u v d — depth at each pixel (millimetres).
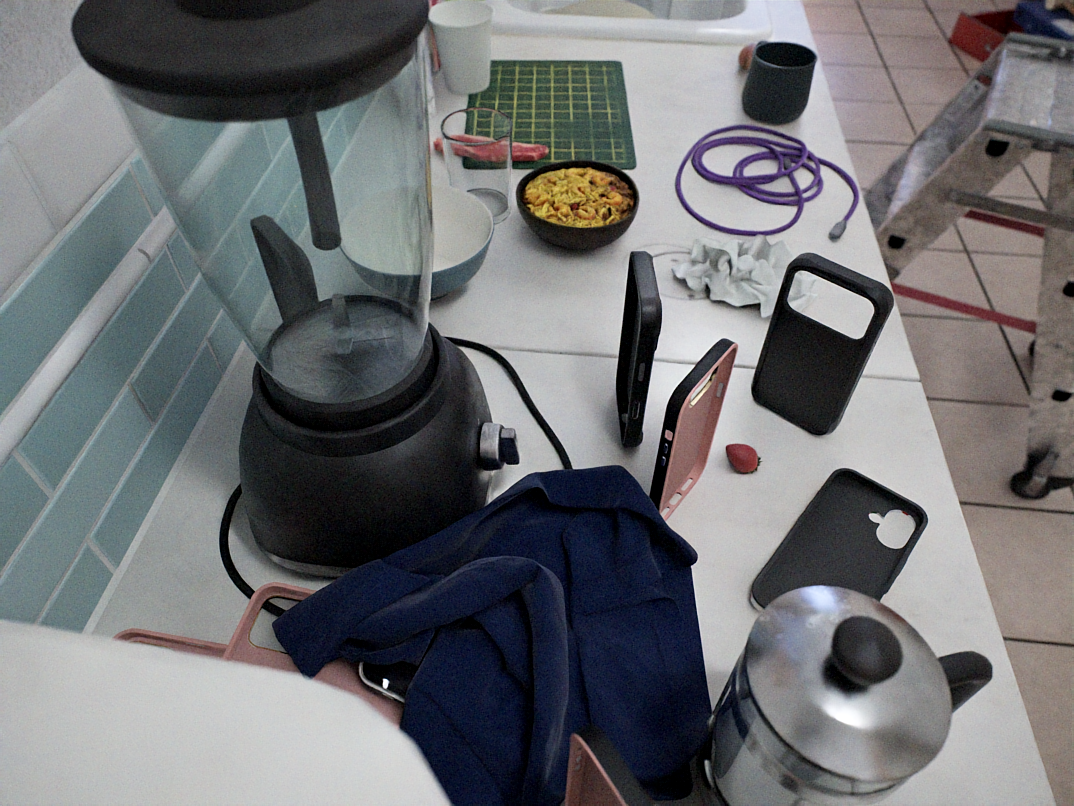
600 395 671
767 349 620
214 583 548
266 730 226
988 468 1750
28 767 220
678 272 770
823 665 336
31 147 437
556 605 472
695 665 504
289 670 488
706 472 614
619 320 738
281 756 221
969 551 565
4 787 216
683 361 702
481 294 765
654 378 685
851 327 731
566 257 806
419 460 474
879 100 2952
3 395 432
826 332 571
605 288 771
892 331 727
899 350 709
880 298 524
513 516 569
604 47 1156
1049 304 1421
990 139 1334
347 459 464
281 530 501
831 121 1001
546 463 620
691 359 702
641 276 535
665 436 493
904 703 326
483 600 474
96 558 527
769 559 548
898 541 570
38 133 441
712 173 905
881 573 549
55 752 222
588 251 813
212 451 629
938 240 2340
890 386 678
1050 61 1470
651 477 611
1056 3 3044
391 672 478
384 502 474
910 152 1699
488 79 1058
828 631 347
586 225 759
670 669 491
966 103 1615
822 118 1006
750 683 341
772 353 620
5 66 427
